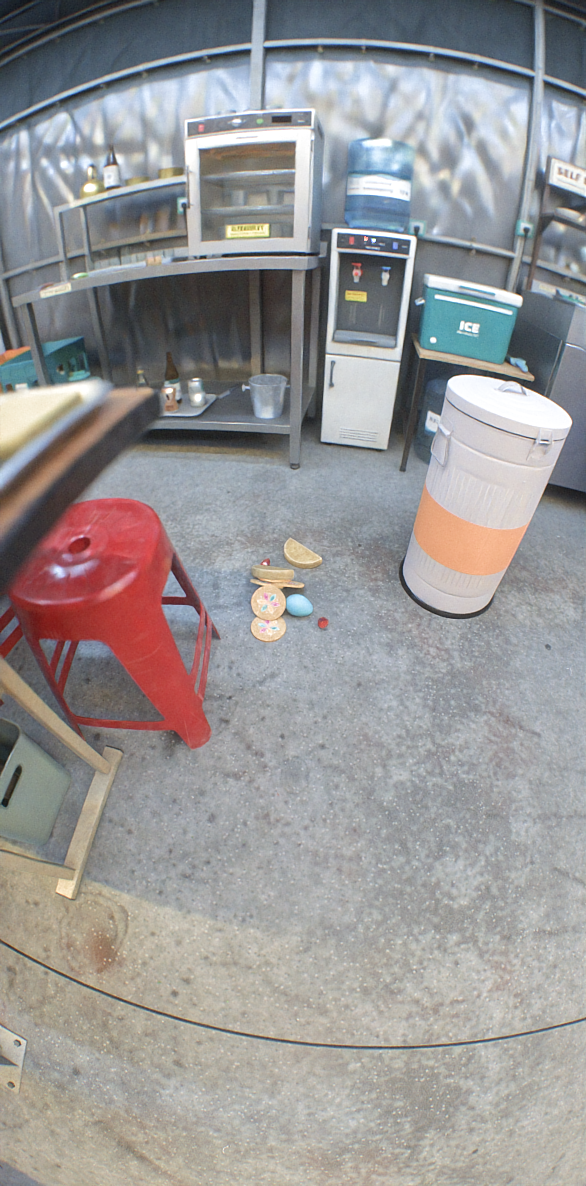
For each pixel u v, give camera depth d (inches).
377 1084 13.74
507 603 45.77
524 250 48.19
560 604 45.90
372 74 27.92
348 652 40.61
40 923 20.64
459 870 25.98
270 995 19.33
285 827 28.73
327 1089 13.59
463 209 45.71
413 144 38.33
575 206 39.10
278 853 27.24
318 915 23.90
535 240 44.08
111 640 22.75
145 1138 8.37
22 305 44.80
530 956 20.08
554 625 43.51
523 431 27.15
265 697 36.86
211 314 67.77
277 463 65.88
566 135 28.34
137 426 12.76
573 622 43.88
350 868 26.50
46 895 22.43
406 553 51.22
